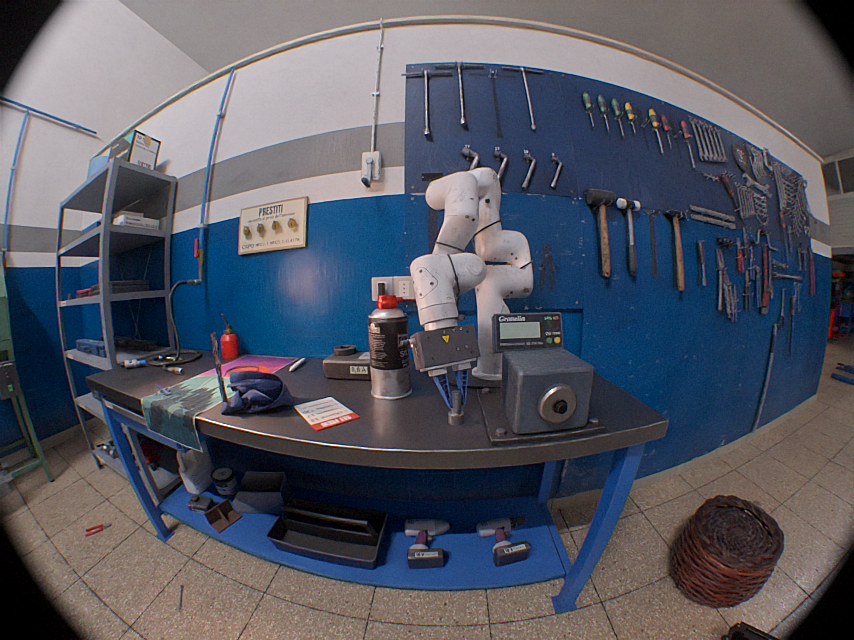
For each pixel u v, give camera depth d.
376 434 0.489
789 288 0.888
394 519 0.918
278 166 0.984
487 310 0.774
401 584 0.602
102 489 0.645
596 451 0.427
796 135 1.655
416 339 0.525
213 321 1.062
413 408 0.606
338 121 0.958
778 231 0.860
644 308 0.964
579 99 0.888
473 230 0.672
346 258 1.011
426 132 0.912
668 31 1.419
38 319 0.708
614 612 0.446
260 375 0.585
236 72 0.934
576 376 0.430
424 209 0.966
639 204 0.886
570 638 0.404
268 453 1.115
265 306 1.042
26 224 0.547
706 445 1.012
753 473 0.744
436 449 0.440
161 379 0.631
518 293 0.790
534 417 0.439
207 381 0.677
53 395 0.774
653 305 0.961
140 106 1.331
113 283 0.717
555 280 0.971
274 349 1.058
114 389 0.477
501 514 0.924
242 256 1.027
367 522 0.746
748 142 0.818
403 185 0.978
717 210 0.894
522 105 0.907
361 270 1.013
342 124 0.959
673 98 0.858
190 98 0.952
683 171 0.889
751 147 0.809
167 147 0.986
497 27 0.876
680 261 0.898
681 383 0.986
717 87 0.783
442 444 0.455
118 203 0.919
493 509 0.960
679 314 0.958
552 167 0.930
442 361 0.517
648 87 0.865
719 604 0.252
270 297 1.038
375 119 0.953
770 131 0.790
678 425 1.006
